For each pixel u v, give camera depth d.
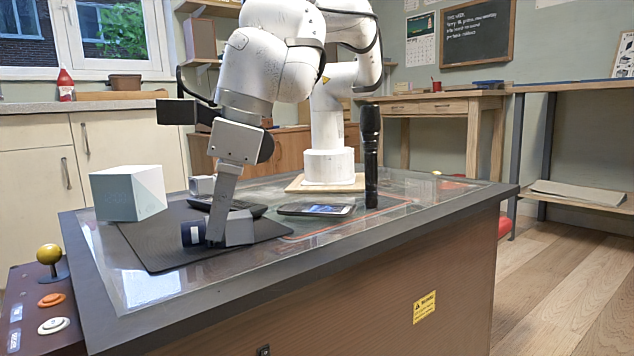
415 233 0.575
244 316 0.426
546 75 2.294
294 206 0.642
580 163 2.227
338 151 0.842
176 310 0.362
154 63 2.385
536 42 2.307
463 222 0.731
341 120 0.841
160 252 0.494
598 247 1.950
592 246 1.967
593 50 2.078
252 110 0.445
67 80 1.870
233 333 0.419
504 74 2.498
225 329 0.412
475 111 2.282
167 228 0.596
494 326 1.316
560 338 1.230
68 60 2.078
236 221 0.494
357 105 3.381
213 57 2.248
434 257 0.679
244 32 0.431
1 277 1.443
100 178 0.634
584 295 1.488
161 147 1.773
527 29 2.335
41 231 1.509
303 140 2.531
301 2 0.492
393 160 3.431
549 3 2.211
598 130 2.125
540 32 2.279
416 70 3.060
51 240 1.536
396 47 3.182
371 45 0.655
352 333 0.557
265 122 2.343
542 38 2.276
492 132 2.635
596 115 2.121
